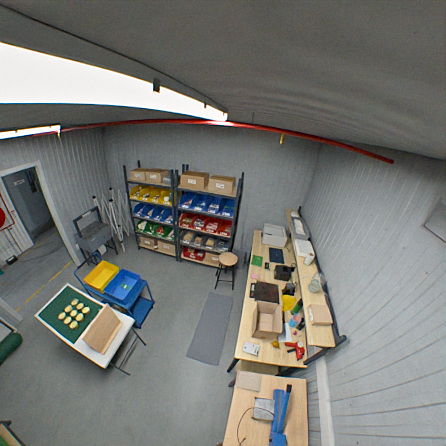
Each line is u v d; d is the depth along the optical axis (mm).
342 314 1046
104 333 1234
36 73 93
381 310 692
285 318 1592
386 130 415
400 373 424
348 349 823
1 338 1236
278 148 2339
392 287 666
